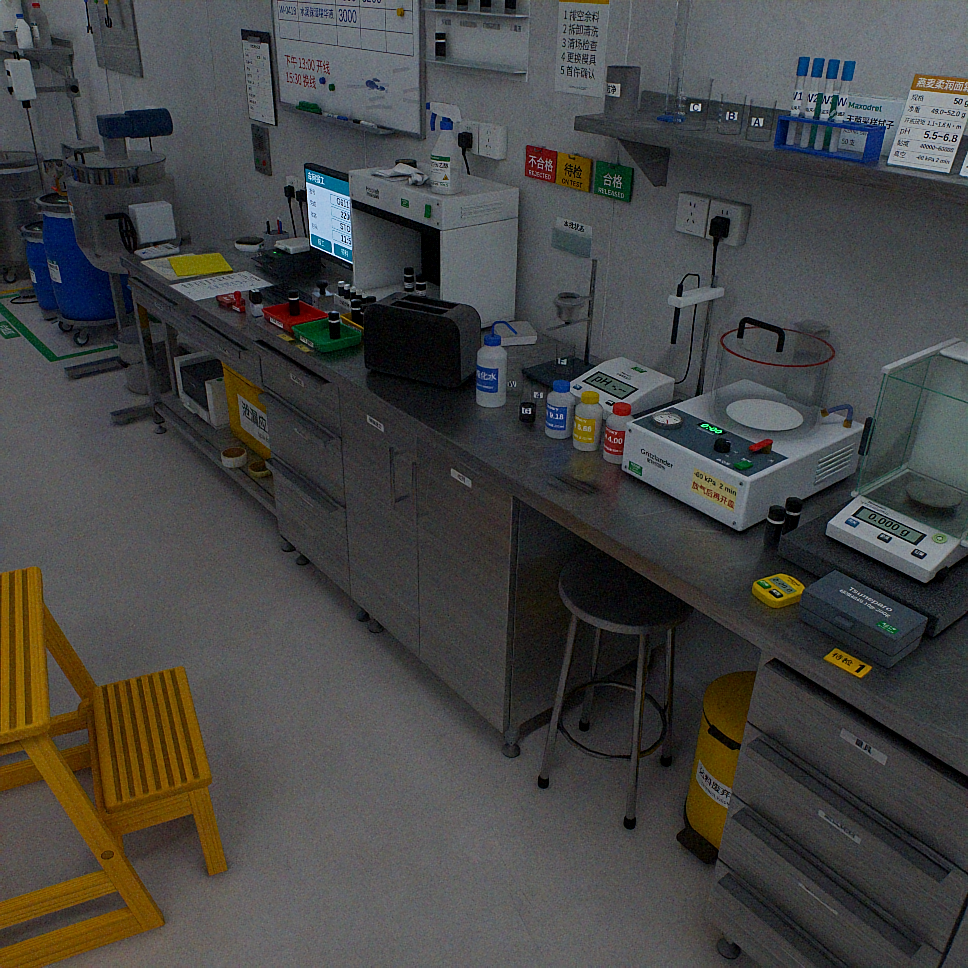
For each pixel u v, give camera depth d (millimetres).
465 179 2595
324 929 1924
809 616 1463
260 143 3671
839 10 1733
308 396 2555
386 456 2305
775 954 1696
